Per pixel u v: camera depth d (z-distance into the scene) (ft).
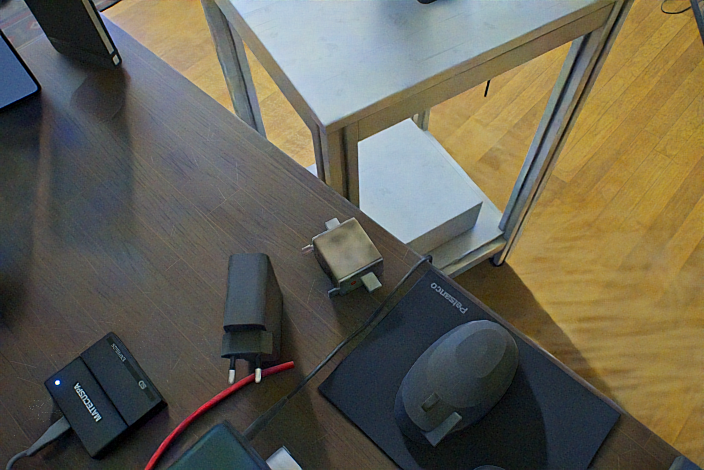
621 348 3.921
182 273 1.578
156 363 1.440
